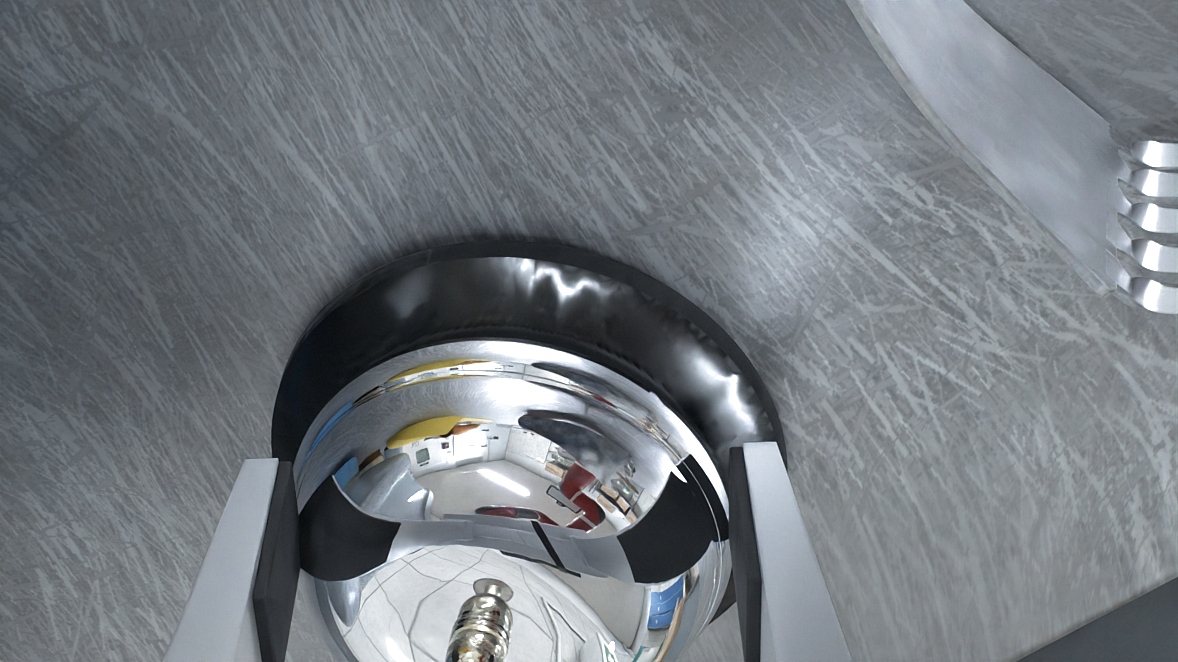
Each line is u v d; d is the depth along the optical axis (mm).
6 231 321
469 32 291
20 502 353
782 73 288
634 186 301
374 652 300
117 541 355
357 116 301
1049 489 322
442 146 302
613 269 305
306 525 300
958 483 324
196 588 271
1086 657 915
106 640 369
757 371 317
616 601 290
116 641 369
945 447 320
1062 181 256
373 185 307
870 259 303
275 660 278
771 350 314
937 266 302
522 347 296
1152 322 303
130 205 315
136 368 333
